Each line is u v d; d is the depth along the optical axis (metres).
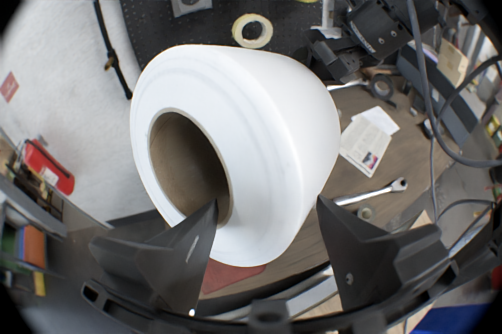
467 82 0.080
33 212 0.735
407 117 0.616
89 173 0.790
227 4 0.472
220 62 0.080
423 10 0.060
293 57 0.238
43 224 0.893
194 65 0.087
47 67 0.283
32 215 0.713
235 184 0.099
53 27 0.192
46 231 0.916
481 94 1.711
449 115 0.545
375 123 0.598
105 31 0.336
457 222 0.999
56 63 0.307
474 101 0.411
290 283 1.088
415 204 1.258
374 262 0.054
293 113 0.086
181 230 0.085
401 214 1.239
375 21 0.110
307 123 0.095
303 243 0.413
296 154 0.079
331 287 0.840
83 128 0.591
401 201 0.434
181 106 0.101
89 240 1.228
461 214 1.025
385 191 0.444
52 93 0.376
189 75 0.091
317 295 0.825
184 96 0.097
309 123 0.097
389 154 0.524
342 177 0.497
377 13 0.102
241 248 0.119
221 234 0.124
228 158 0.095
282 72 0.102
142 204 1.185
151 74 0.108
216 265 0.395
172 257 0.068
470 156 1.405
